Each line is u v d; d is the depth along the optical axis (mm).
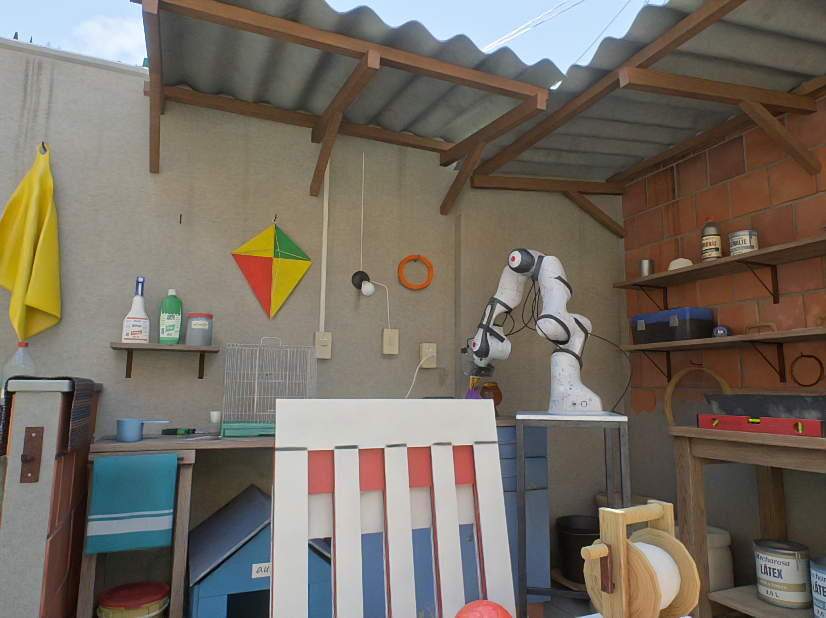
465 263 2873
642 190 3231
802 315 2363
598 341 3236
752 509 2501
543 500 2443
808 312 2342
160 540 1793
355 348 2652
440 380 2808
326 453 744
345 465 739
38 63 2274
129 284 2306
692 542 2142
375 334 2701
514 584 2337
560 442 3043
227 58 2209
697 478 2182
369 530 745
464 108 2483
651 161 3080
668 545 664
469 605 573
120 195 2333
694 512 2155
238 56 2199
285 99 2506
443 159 2921
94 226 2281
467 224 2907
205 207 2463
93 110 2333
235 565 1743
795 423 1814
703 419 2111
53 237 2161
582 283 3241
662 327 2753
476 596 2263
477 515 800
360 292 2696
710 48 1999
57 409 1494
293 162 2647
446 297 2881
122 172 2347
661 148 3053
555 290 2200
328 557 1981
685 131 2865
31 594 1424
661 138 2846
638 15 1814
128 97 2394
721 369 2692
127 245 2321
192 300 2393
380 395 2672
